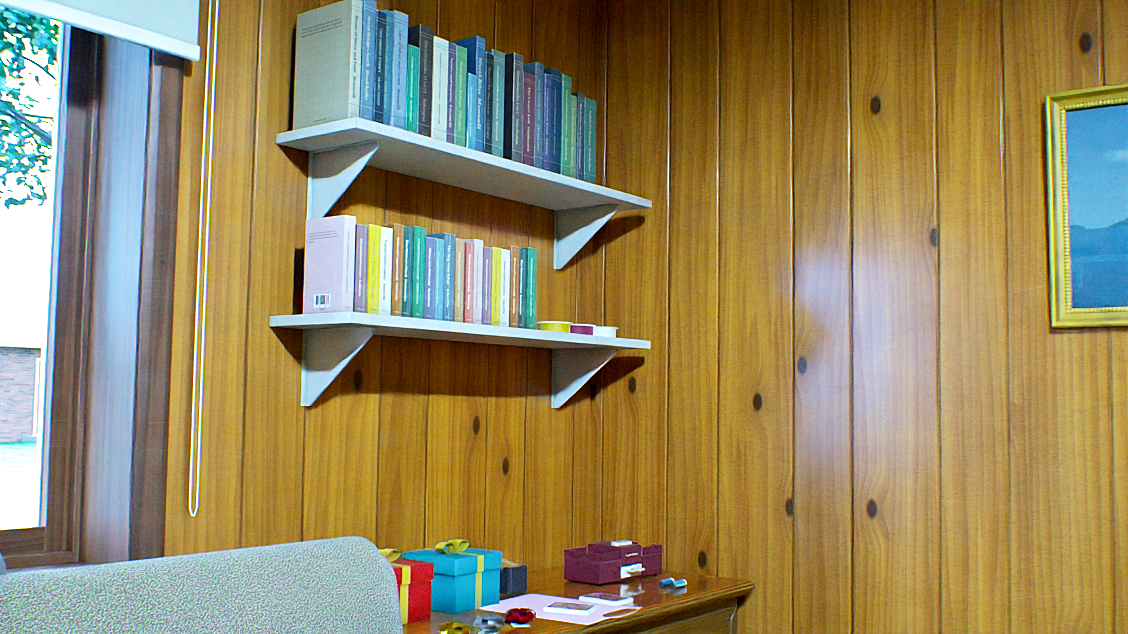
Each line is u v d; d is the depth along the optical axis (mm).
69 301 1900
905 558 2304
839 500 2401
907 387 2327
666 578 2476
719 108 2650
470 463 2452
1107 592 2065
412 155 2132
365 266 1961
